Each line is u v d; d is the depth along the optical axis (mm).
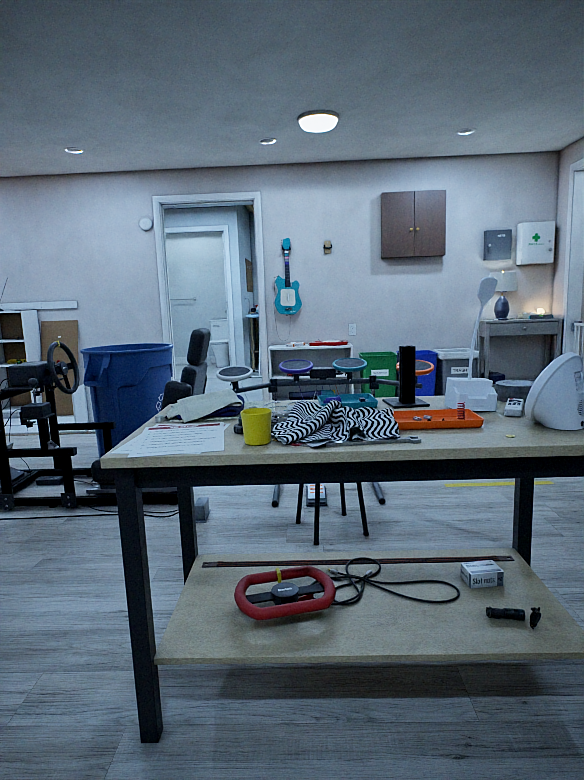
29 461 3728
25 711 1409
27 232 5176
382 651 1264
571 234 4744
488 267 5109
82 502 2831
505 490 2845
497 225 5040
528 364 5260
